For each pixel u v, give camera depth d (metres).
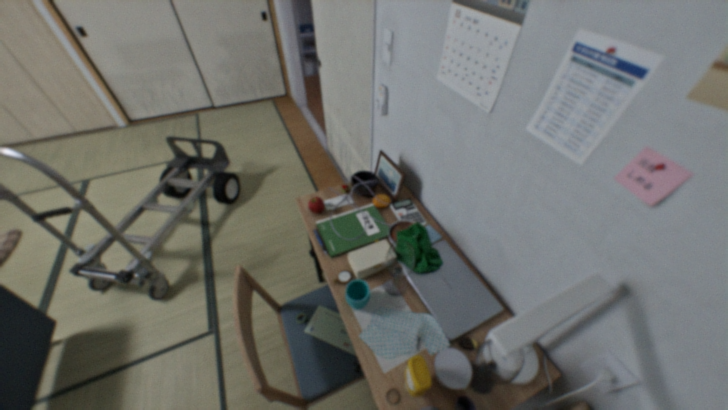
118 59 2.663
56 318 1.581
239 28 2.877
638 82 0.458
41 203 2.195
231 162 2.589
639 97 0.463
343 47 1.613
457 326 0.855
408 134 1.184
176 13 2.602
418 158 1.168
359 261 0.969
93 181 2.381
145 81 2.859
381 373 0.779
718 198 0.416
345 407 1.316
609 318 0.623
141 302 1.653
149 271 1.557
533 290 0.804
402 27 0.999
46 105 2.640
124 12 2.477
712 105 0.391
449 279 0.965
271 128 3.008
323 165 2.579
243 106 3.339
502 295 0.937
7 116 2.577
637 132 0.480
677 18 0.400
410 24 0.953
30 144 2.739
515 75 0.655
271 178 2.442
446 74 0.861
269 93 3.425
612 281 0.593
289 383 1.380
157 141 2.807
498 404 0.734
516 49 0.634
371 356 0.809
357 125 1.784
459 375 0.714
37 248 1.904
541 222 0.711
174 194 2.140
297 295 1.698
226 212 2.158
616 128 0.505
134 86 2.848
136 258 1.472
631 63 0.459
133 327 1.553
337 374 1.031
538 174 0.678
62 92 2.627
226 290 1.713
